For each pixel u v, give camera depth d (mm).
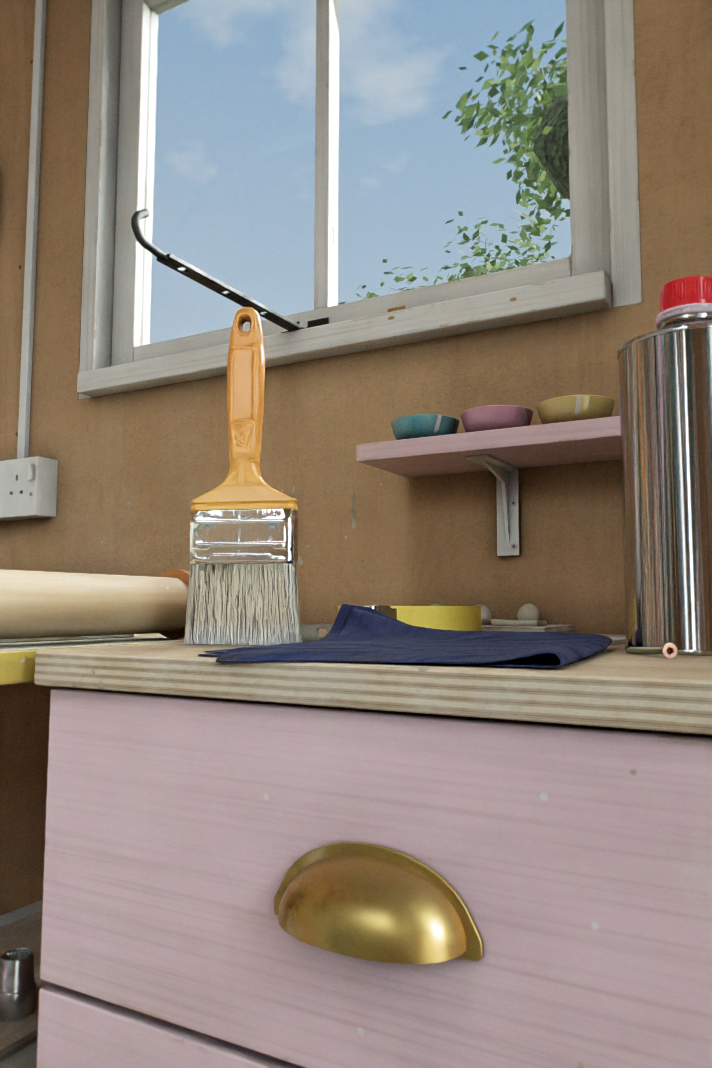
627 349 490
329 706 373
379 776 362
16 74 1326
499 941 330
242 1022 387
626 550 488
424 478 907
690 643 445
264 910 386
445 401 901
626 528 488
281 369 1016
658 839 304
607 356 817
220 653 427
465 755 343
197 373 1054
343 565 949
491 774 337
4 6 1356
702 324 456
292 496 992
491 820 336
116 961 429
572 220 879
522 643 480
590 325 828
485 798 338
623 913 308
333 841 371
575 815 319
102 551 1143
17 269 1285
